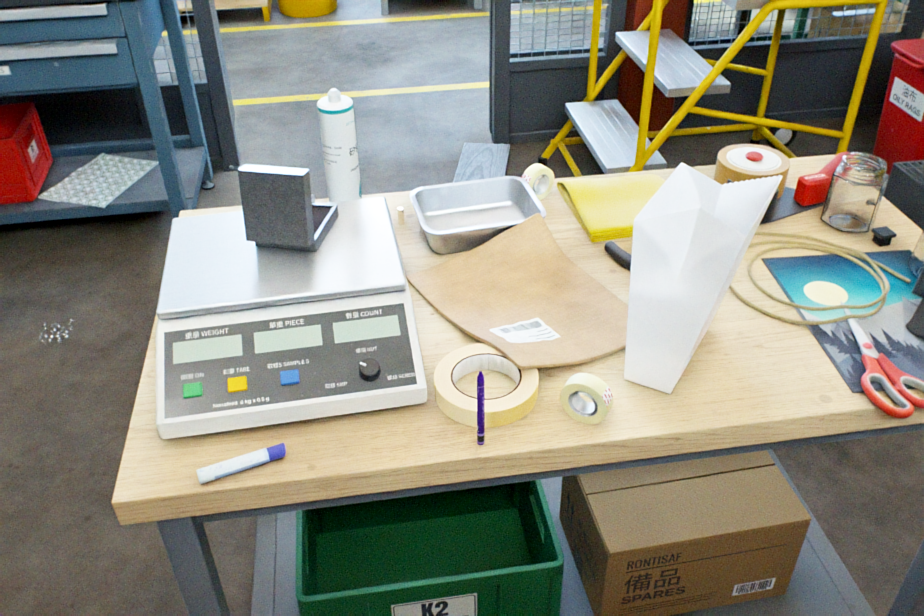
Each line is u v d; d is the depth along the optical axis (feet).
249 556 5.848
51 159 9.478
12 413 7.053
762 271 3.816
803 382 3.202
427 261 3.920
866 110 11.677
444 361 3.207
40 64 7.354
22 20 7.125
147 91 7.635
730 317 3.540
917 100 9.380
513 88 10.743
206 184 10.222
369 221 3.575
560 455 2.972
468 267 3.841
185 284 3.209
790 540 4.484
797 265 3.840
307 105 12.279
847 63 11.274
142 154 9.718
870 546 5.848
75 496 6.309
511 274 3.797
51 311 8.223
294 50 14.194
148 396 3.186
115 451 6.681
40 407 7.108
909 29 11.041
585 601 4.773
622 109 9.970
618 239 4.055
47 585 5.678
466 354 3.240
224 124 10.334
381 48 14.218
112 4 7.161
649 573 4.412
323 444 2.970
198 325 3.101
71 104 9.995
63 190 9.013
